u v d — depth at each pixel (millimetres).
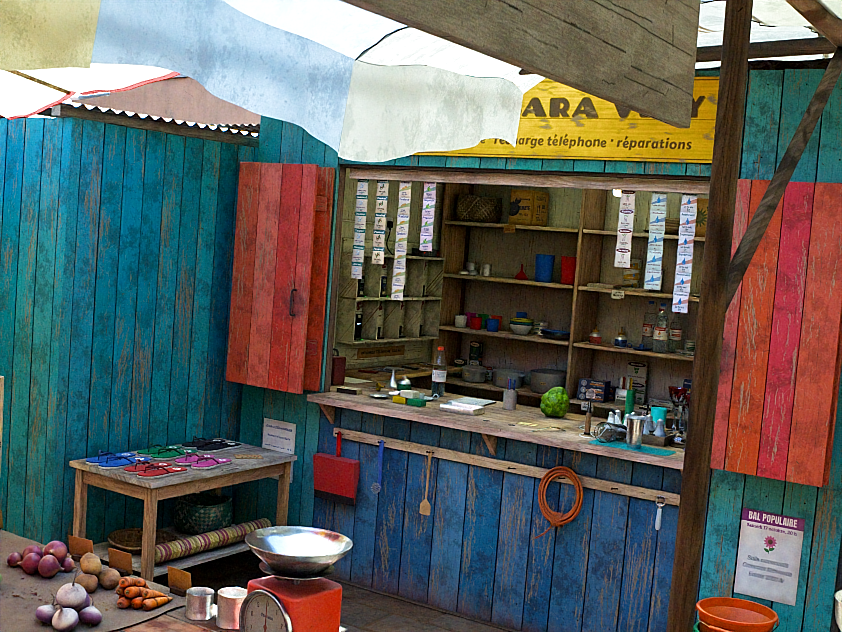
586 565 4583
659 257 4492
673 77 1219
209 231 5449
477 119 2336
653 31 1156
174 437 5390
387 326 6566
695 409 1340
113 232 4929
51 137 4746
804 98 4059
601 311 6755
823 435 3863
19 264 4881
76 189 4728
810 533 4073
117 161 4905
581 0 1003
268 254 5266
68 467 4848
